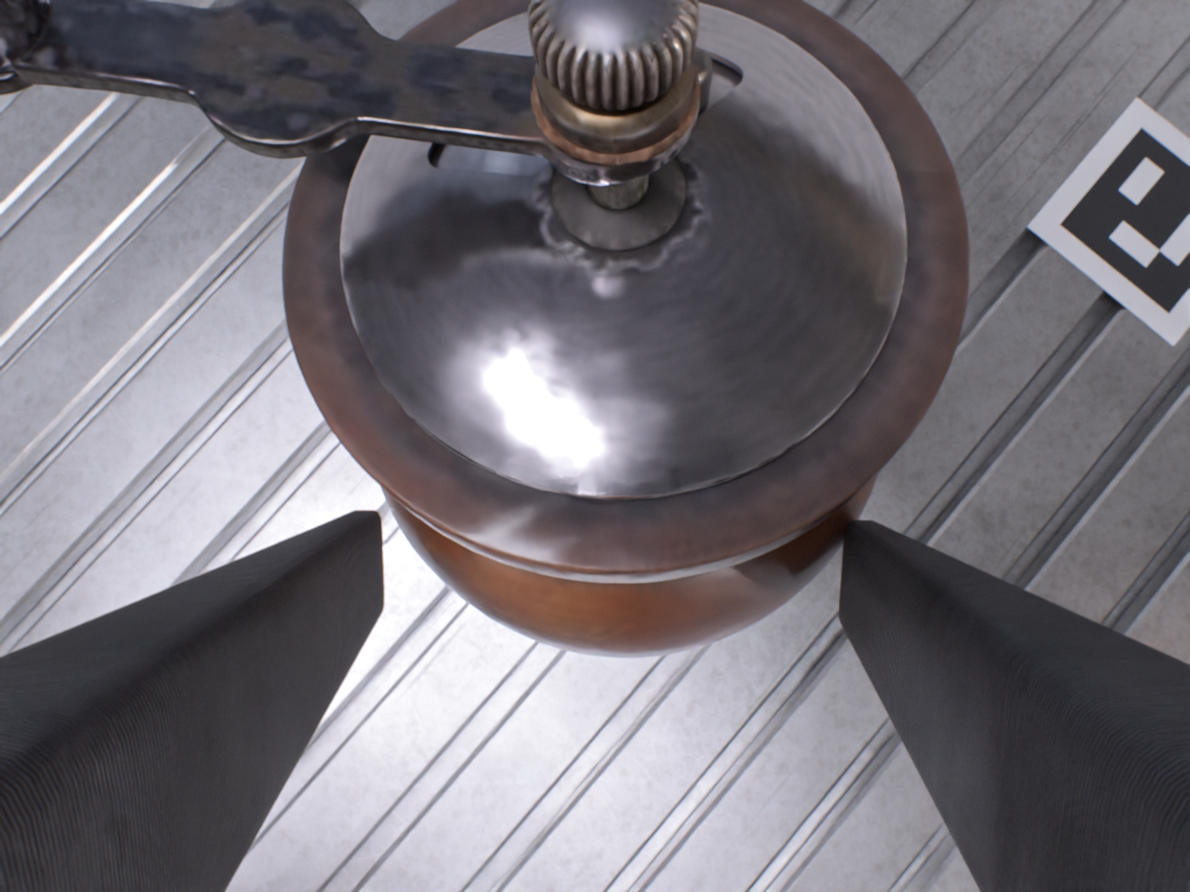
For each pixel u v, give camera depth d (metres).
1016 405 0.349
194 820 0.061
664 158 0.064
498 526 0.075
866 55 0.087
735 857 0.317
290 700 0.080
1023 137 0.350
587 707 0.323
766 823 0.319
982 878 0.067
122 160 0.347
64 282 0.343
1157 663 0.060
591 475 0.074
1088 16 0.369
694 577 0.099
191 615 0.068
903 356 0.077
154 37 0.068
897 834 0.318
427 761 0.320
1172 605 0.329
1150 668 0.059
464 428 0.075
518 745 0.321
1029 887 0.059
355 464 0.333
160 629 0.064
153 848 0.056
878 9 0.356
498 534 0.075
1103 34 0.355
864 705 0.324
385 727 0.322
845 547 0.108
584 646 0.109
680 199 0.075
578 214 0.075
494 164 0.080
